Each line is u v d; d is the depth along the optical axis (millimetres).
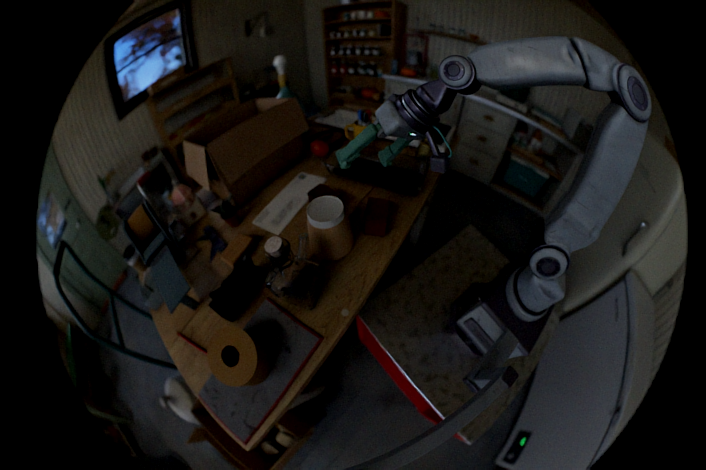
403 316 537
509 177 1771
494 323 330
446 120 1660
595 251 673
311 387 656
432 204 1732
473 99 1349
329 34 1707
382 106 247
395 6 1109
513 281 333
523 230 1553
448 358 455
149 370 720
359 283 412
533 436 390
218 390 253
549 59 85
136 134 942
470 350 425
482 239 691
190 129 1260
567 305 815
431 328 511
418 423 760
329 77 2192
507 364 416
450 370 434
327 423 773
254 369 248
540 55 90
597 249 656
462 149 1781
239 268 355
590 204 141
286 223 508
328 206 391
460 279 598
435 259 645
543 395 576
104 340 149
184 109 1338
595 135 102
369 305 559
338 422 780
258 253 455
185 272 414
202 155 384
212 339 269
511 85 143
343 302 388
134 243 315
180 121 1372
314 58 2295
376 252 457
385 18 1254
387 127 252
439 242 1488
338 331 352
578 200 155
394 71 1568
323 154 674
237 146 428
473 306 392
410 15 1301
